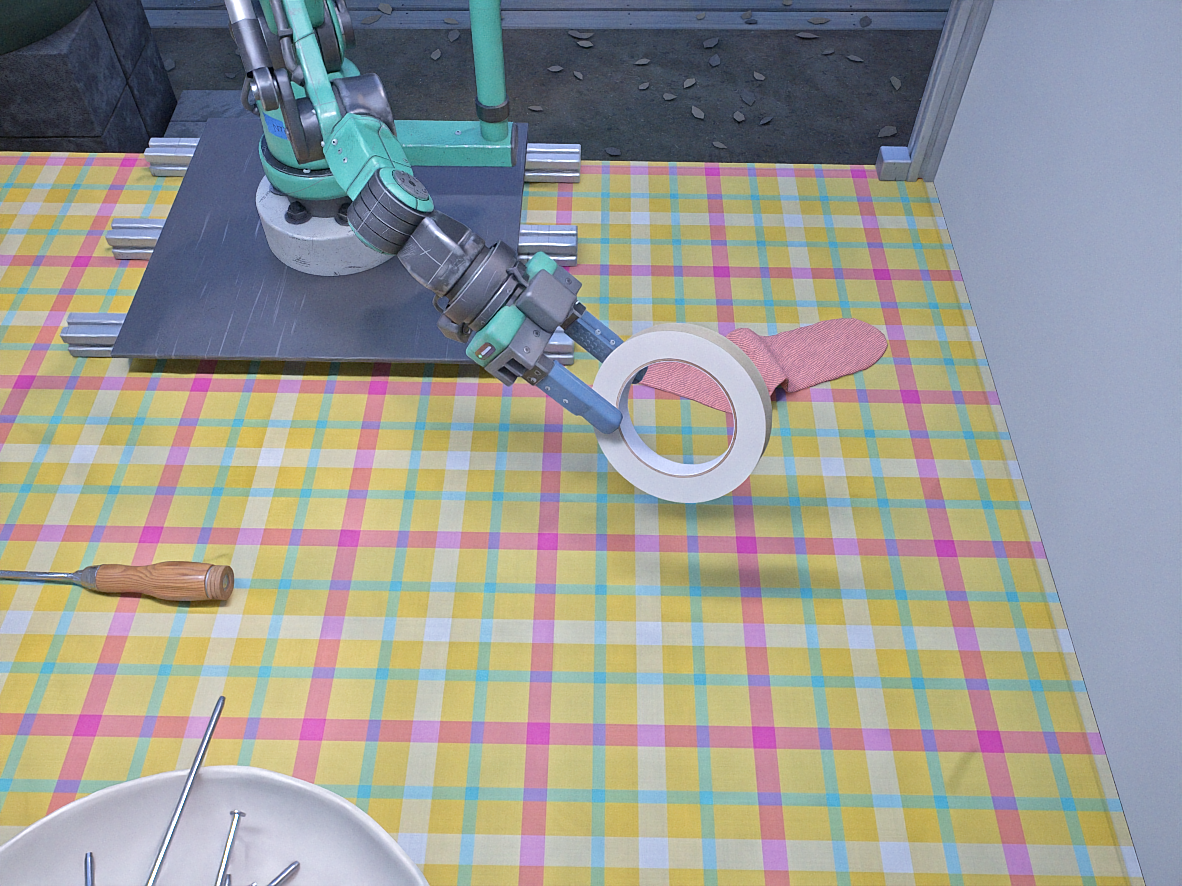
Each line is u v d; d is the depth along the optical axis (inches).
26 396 35.84
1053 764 27.99
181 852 23.17
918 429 35.22
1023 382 34.03
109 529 32.46
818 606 30.95
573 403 24.98
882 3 108.58
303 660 29.73
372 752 28.06
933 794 27.46
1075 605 30.10
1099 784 27.66
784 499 33.37
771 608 30.89
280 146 34.59
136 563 31.70
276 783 22.95
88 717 28.62
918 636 30.35
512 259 24.42
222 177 41.10
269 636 30.20
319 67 25.44
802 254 40.69
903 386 36.43
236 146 42.36
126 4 85.23
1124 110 27.75
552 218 41.93
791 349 37.29
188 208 39.90
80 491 33.36
